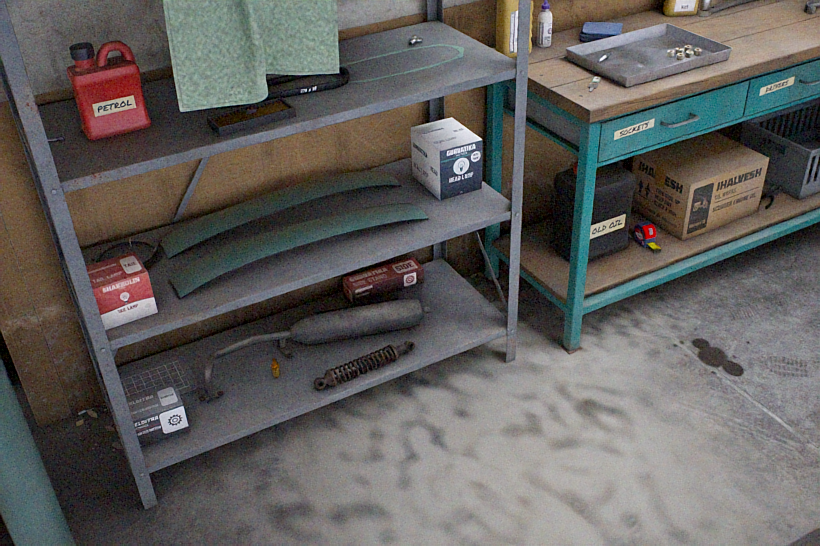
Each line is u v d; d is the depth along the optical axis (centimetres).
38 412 256.2
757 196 304.9
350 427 253.5
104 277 201.5
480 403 259.7
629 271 282.5
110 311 202.8
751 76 255.0
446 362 276.1
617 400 258.4
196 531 224.3
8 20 157.2
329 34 188.7
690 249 291.8
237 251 221.2
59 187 176.9
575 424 250.8
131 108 193.3
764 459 236.8
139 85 191.9
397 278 282.6
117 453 248.6
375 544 218.6
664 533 217.8
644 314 292.6
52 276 237.2
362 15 243.7
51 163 173.7
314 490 234.1
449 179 246.9
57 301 241.6
